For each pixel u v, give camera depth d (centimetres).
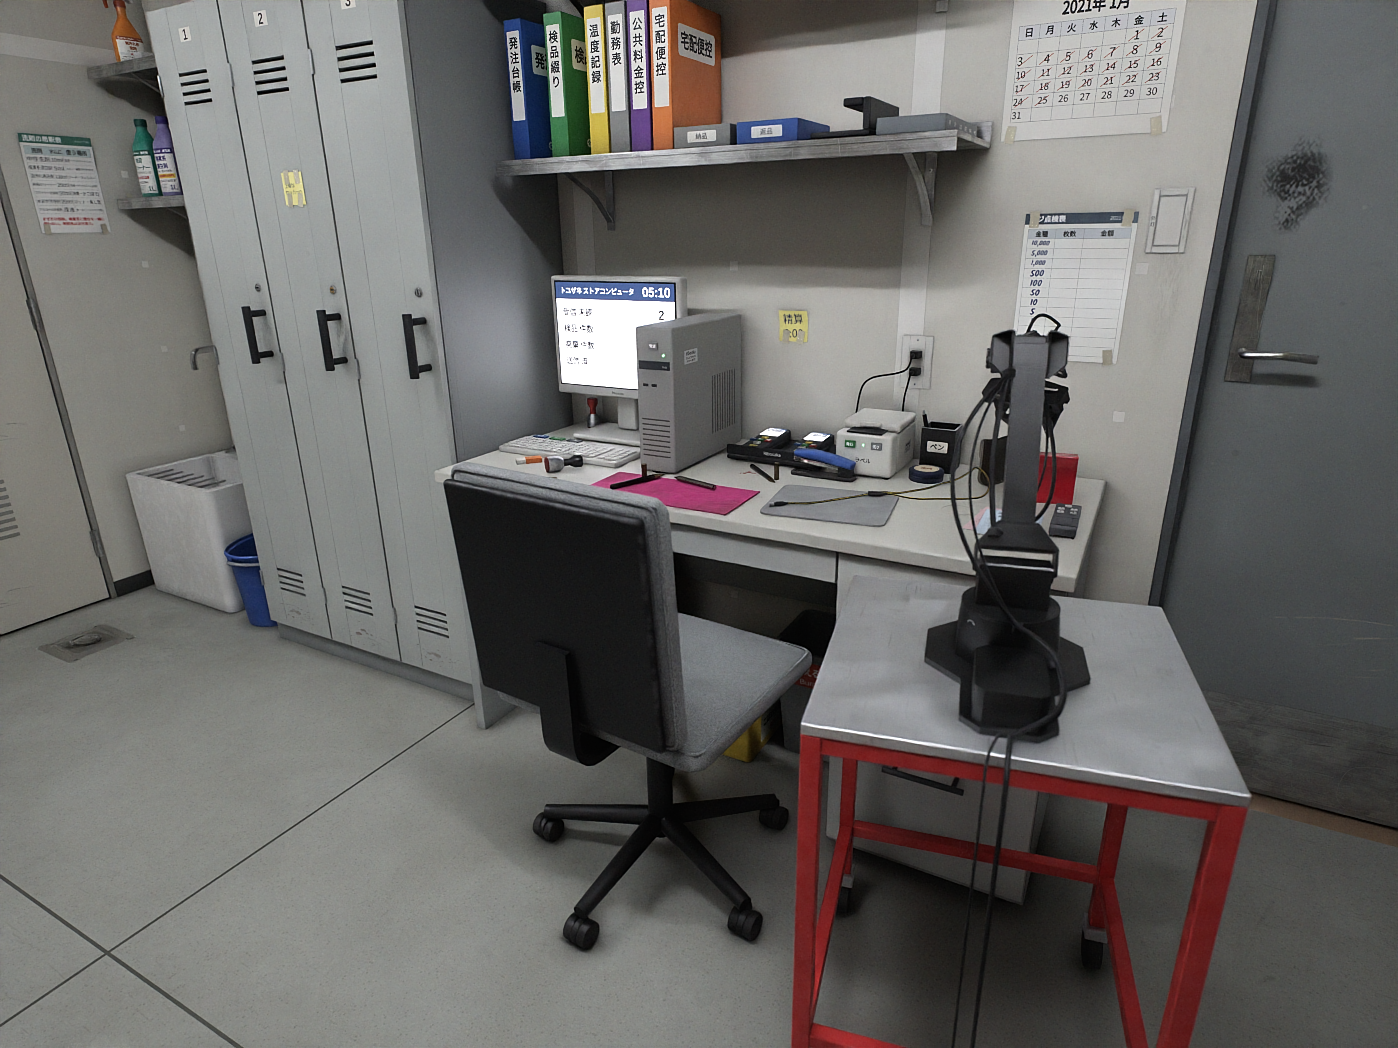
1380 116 146.4
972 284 181.8
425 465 211.6
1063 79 162.4
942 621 122.7
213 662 258.1
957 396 190.6
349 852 177.8
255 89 201.2
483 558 134.8
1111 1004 140.3
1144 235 163.7
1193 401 167.8
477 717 220.6
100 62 276.9
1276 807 186.7
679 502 169.3
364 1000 143.4
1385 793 177.4
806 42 183.7
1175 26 151.6
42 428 278.3
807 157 161.5
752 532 158.1
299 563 251.8
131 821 188.4
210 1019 140.4
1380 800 178.3
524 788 197.3
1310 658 176.8
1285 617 176.8
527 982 146.3
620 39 178.5
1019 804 149.1
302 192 203.6
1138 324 168.7
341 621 250.1
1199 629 185.8
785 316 204.6
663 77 176.3
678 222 211.6
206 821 188.0
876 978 145.9
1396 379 156.1
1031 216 172.1
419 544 221.9
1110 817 137.0
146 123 282.5
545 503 122.0
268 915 161.7
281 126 200.7
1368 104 146.7
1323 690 177.4
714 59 189.6
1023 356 109.6
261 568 262.8
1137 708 100.0
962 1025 137.1
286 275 215.8
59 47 266.4
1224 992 142.2
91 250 282.7
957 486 177.8
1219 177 155.2
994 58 167.1
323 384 221.6
